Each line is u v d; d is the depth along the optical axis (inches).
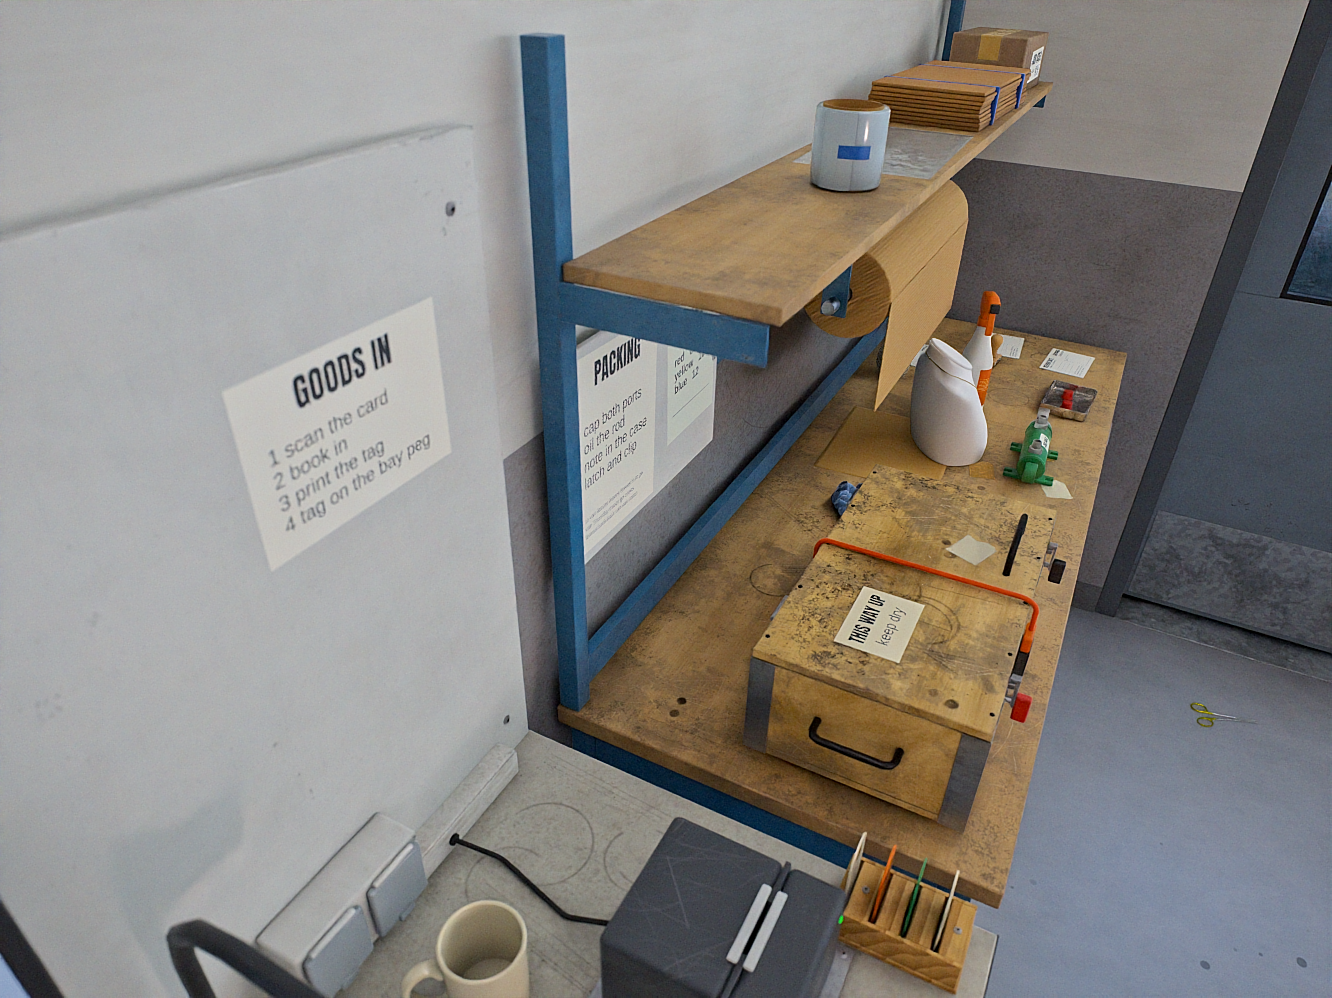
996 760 45.58
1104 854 81.00
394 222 27.14
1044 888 77.97
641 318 33.89
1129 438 98.22
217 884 27.93
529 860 38.31
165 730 24.58
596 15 35.51
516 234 34.74
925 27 79.43
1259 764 90.26
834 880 37.84
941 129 60.67
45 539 20.16
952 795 40.11
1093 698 97.67
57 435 19.78
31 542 19.90
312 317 25.32
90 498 20.86
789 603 44.51
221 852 27.72
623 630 50.62
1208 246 86.09
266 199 22.94
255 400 24.31
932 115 61.02
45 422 19.47
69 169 19.68
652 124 41.68
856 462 70.76
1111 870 79.61
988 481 68.83
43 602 20.51
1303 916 76.12
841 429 75.39
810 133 60.66
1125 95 83.44
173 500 22.88
